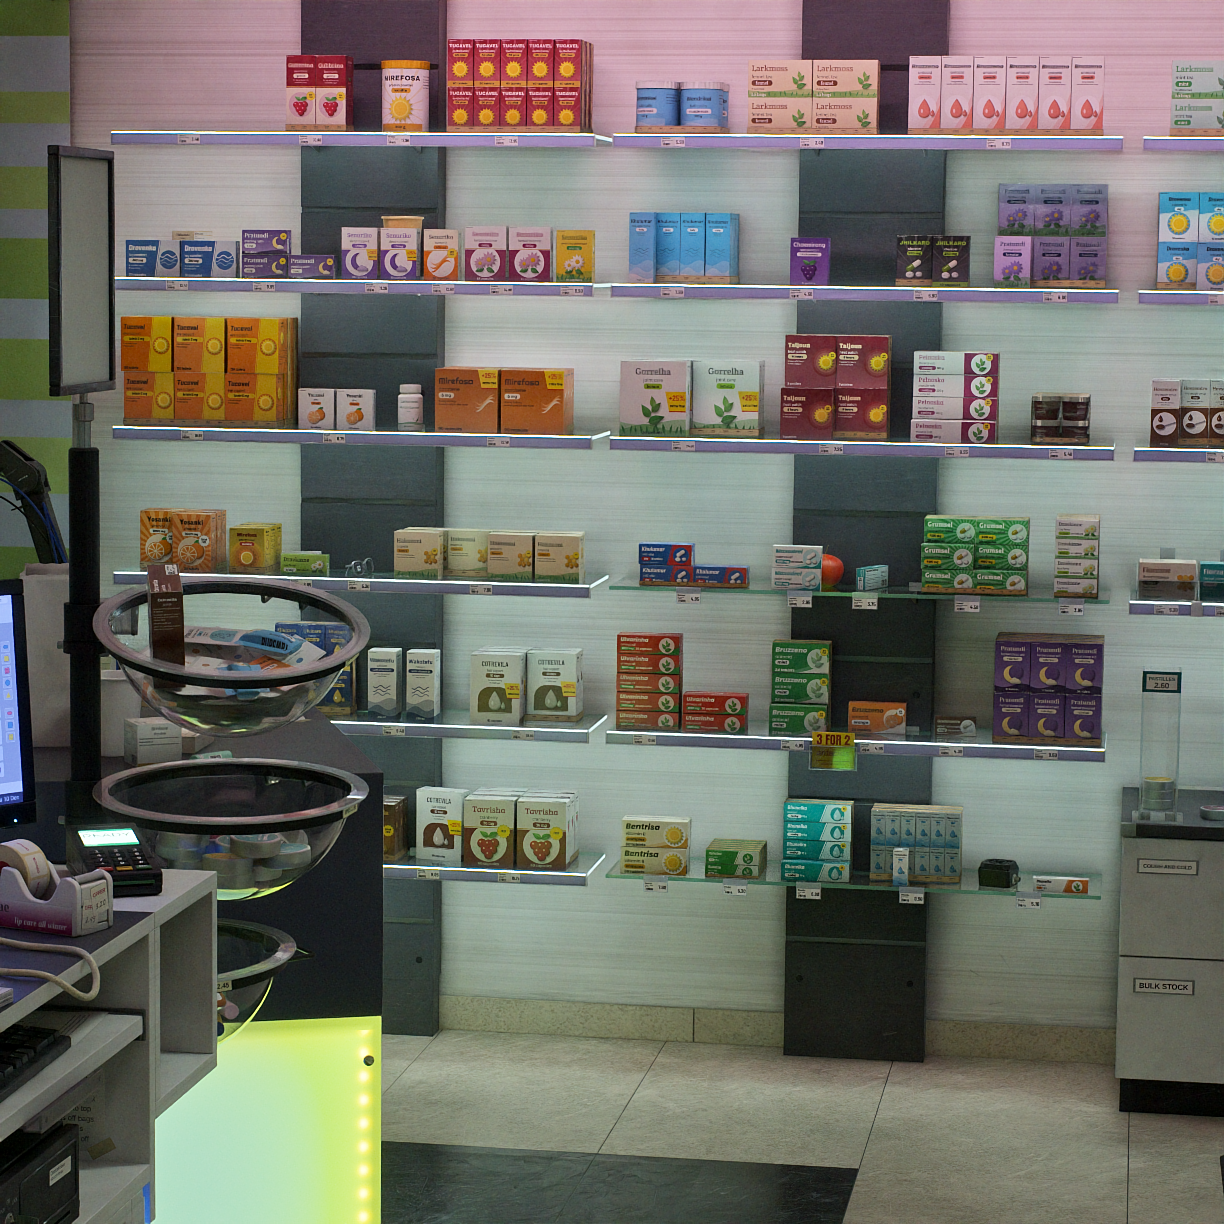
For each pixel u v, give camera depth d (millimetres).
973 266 6652
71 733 3947
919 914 6737
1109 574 6674
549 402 6604
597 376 6808
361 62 6739
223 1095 4313
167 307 6950
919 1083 6600
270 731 4669
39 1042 3162
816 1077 6638
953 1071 6701
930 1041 6835
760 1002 6897
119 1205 3291
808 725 6592
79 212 3870
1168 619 6663
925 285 6483
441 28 6730
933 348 6604
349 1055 4348
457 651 6925
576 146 6511
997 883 6579
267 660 3881
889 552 6665
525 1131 6202
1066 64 6358
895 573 6668
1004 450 6434
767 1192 5816
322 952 4319
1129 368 6621
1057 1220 5666
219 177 6899
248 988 4301
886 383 6530
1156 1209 5739
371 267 6634
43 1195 3070
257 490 6960
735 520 6793
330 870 4309
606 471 6827
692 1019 6917
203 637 3945
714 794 6864
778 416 6753
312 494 6858
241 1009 4302
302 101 6628
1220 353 6587
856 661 6706
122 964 3373
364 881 4322
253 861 3916
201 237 6776
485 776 6945
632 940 6930
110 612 3901
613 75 6733
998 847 6775
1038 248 6442
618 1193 5798
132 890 3455
